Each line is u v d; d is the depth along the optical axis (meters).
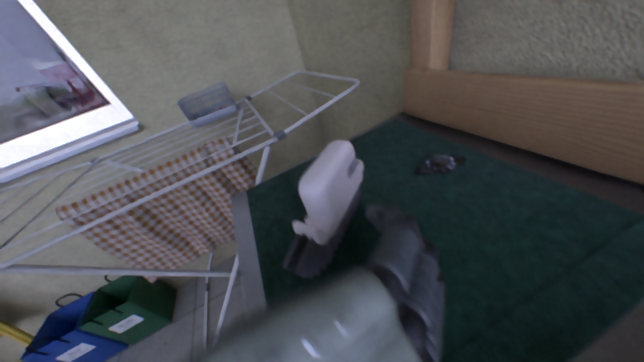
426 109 0.356
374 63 0.523
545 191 0.202
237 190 0.633
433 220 0.211
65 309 1.013
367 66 0.553
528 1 0.240
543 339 0.128
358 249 0.209
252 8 0.778
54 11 0.596
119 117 0.853
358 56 0.567
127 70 0.718
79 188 0.824
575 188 0.196
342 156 0.192
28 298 0.943
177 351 0.976
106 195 0.488
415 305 0.074
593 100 0.185
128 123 0.872
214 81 0.839
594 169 0.205
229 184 0.607
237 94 0.896
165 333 1.060
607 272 0.144
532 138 0.239
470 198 0.219
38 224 0.825
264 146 0.441
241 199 0.341
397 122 0.389
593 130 0.193
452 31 0.327
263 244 0.249
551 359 0.121
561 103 0.204
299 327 0.051
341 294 0.058
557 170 0.221
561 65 0.240
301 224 0.175
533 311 0.139
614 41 0.202
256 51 0.849
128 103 0.761
